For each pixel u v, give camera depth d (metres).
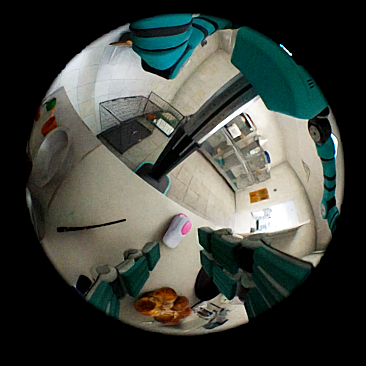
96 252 0.053
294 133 0.628
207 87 1.327
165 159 0.559
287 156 1.372
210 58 0.648
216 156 2.077
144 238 0.131
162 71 0.075
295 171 1.076
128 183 0.158
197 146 0.399
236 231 2.036
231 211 2.212
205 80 1.192
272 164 1.963
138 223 0.139
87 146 0.107
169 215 0.190
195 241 0.199
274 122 1.140
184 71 0.913
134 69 0.355
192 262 0.159
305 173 0.577
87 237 0.056
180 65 0.066
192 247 0.185
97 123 0.582
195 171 1.771
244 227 2.605
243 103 0.186
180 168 1.521
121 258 0.080
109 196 0.121
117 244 0.091
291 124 0.593
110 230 0.096
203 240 0.053
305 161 0.523
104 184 0.121
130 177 0.166
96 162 0.119
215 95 0.210
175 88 1.374
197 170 1.832
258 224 4.509
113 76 0.257
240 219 2.525
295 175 1.061
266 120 1.252
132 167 0.965
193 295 0.082
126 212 0.133
